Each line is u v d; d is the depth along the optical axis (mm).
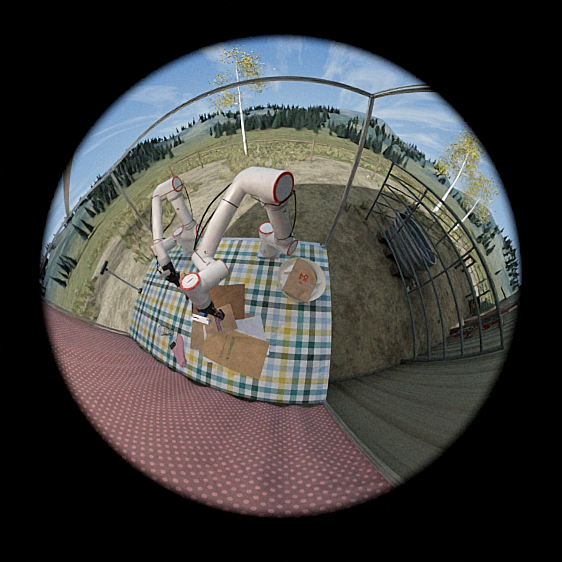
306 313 741
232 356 614
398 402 332
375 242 2113
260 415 357
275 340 669
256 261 914
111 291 1524
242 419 312
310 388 529
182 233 796
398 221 1564
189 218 727
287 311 748
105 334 261
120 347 326
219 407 345
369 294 1611
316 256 935
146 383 231
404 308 1466
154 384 267
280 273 755
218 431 190
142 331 610
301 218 2350
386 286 1663
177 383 404
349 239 2110
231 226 2263
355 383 928
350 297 1599
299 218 2349
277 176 300
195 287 357
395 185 5059
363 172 5033
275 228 566
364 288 1657
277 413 402
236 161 5205
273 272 872
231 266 896
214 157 6860
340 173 4170
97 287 1518
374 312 1481
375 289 1645
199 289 378
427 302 1463
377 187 3899
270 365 600
